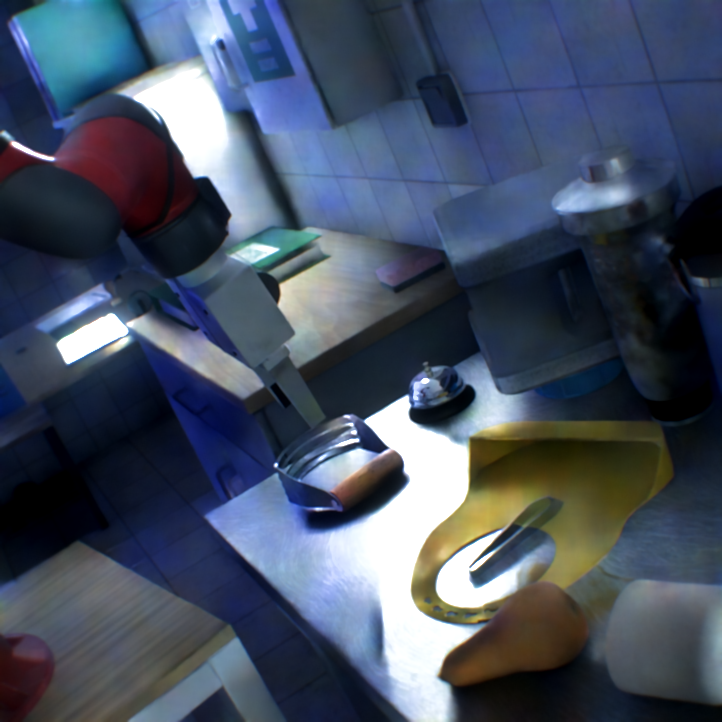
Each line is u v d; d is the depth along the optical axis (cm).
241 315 103.3
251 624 277.3
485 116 156.9
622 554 89.9
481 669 80.1
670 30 112.9
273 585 108.0
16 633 111.9
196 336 204.7
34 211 85.3
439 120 164.4
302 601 103.2
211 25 212.6
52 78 281.5
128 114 95.3
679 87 116.8
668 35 113.7
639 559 88.3
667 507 93.2
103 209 87.8
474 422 122.9
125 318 267.0
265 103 190.2
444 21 152.4
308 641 260.5
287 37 166.7
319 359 169.3
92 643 106.0
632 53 120.7
